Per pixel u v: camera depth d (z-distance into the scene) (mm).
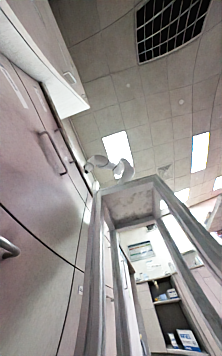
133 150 2756
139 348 624
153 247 3245
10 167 195
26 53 266
